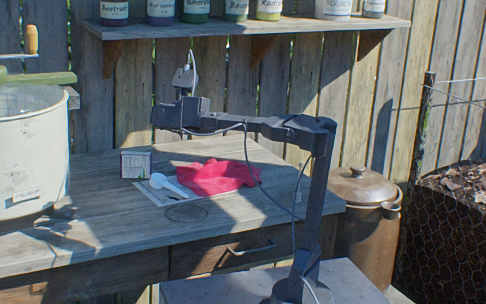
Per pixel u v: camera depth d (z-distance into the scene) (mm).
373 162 2699
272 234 1783
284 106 2405
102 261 1567
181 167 1939
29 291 1504
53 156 1534
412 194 2707
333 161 2598
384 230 2144
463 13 2669
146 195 1789
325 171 1285
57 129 1532
